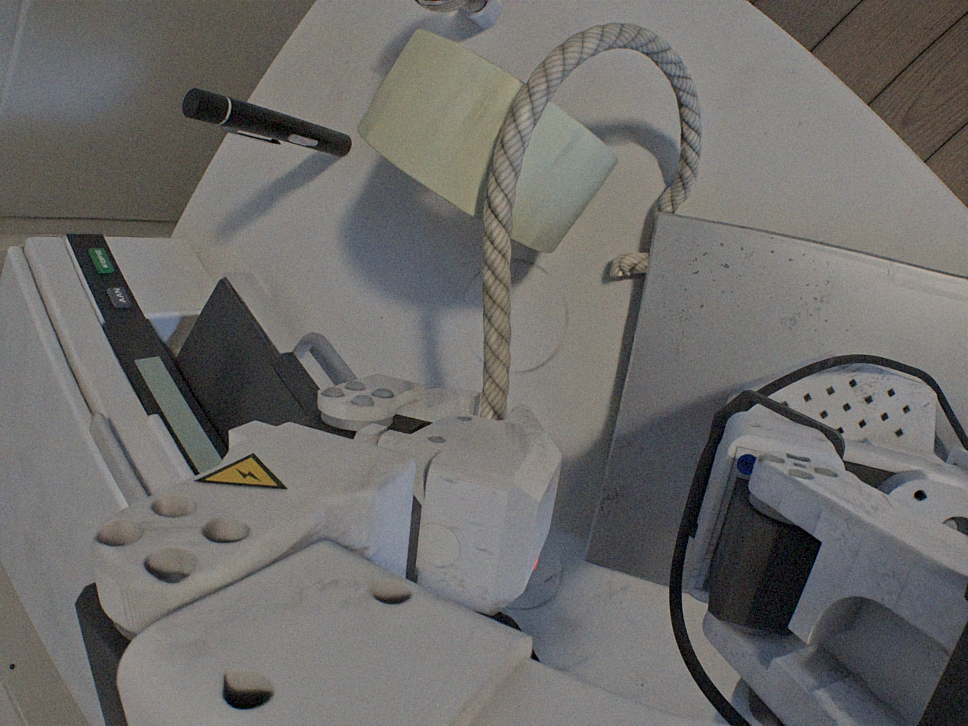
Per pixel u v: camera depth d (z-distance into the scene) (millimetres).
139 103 542
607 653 291
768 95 216
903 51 687
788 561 107
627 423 257
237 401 311
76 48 429
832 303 209
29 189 505
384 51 299
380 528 86
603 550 271
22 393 268
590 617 292
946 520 142
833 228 213
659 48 181
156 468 246
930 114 686
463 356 304
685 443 246
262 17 572
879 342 201
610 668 291
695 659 122
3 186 474
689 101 205
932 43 668
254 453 88
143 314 306
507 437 137
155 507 67
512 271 285
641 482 258
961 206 185
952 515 137
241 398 309
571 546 292
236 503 71
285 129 264
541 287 279
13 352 268
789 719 91
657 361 247
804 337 216
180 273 357
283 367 282
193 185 719
